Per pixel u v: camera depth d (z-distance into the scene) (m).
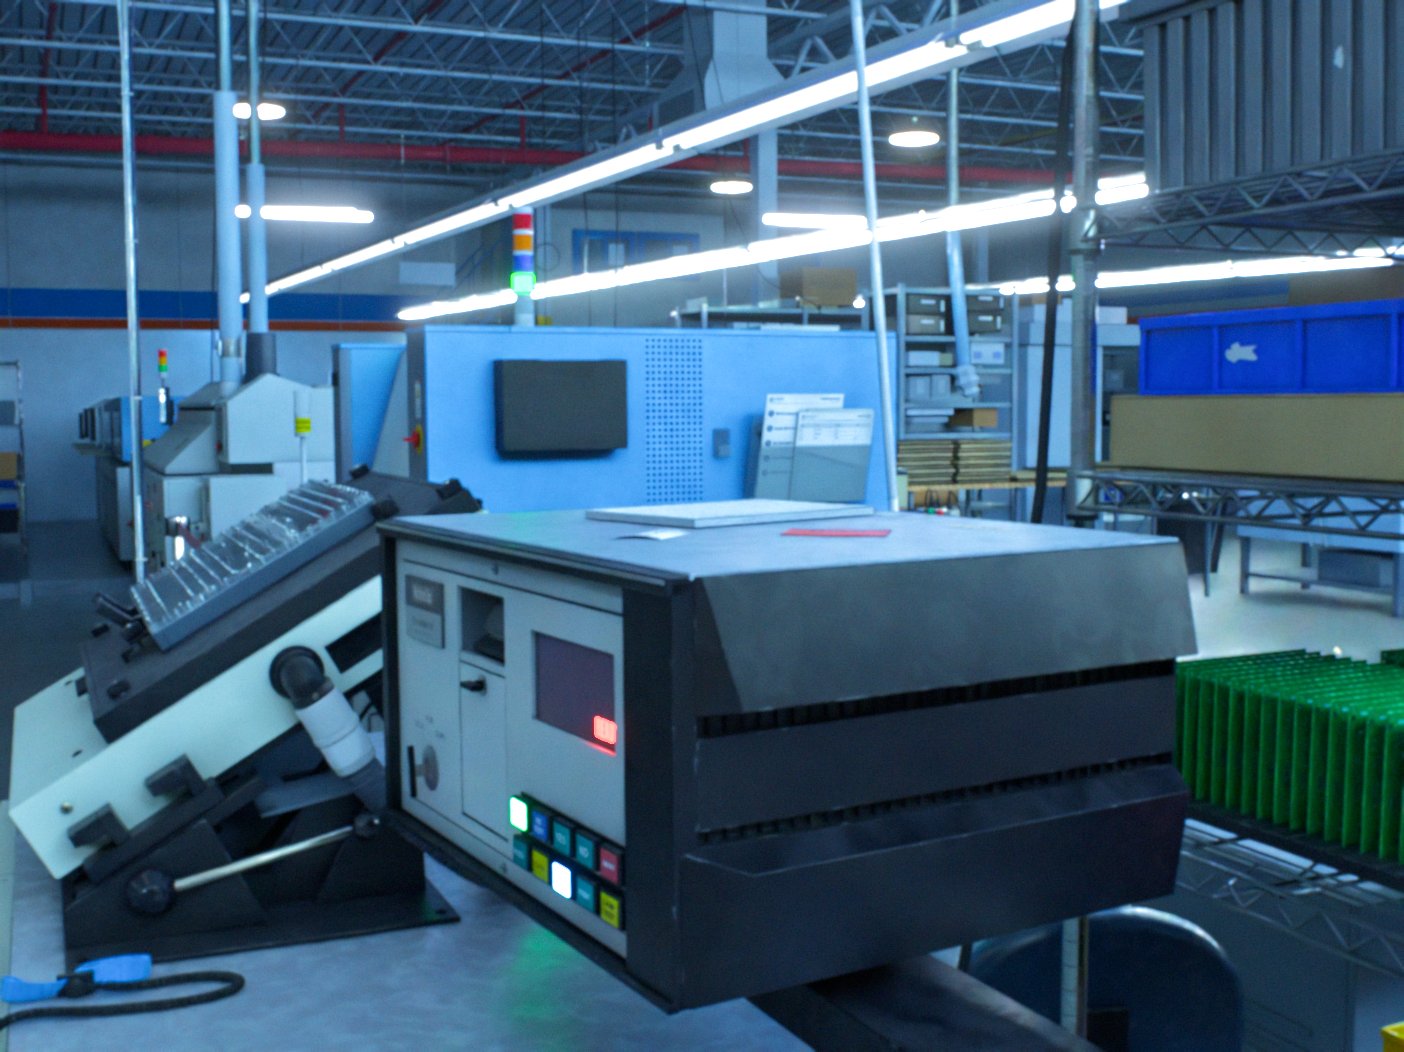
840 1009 0.987
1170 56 1.448
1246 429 1.369
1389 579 10.298
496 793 1.112
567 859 1.005
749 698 0.853
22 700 7.479
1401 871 1.229
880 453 4.002
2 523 13.851
